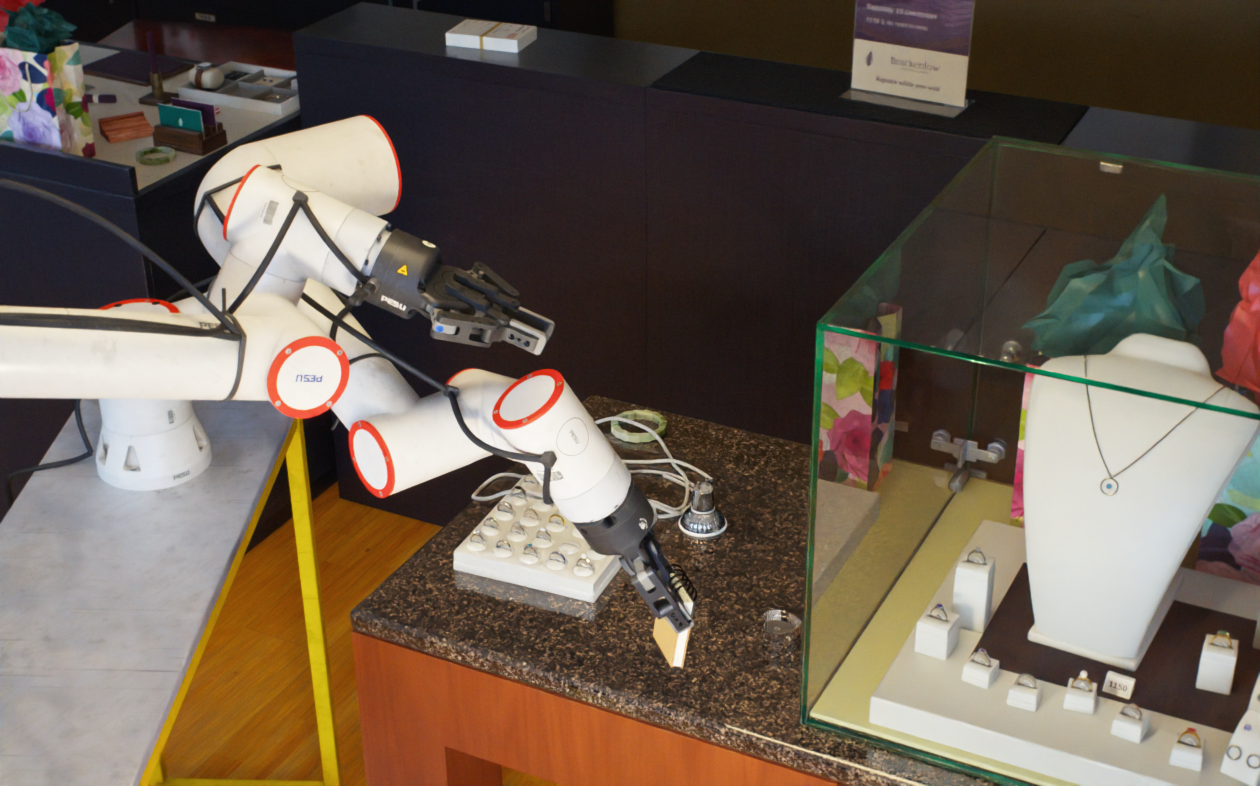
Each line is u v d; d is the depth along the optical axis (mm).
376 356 1804
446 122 3460
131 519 2262
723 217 3266
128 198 3264
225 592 2171
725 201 3249
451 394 1774
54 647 2025
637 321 3455
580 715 1978
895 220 3108
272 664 3512
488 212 3507
